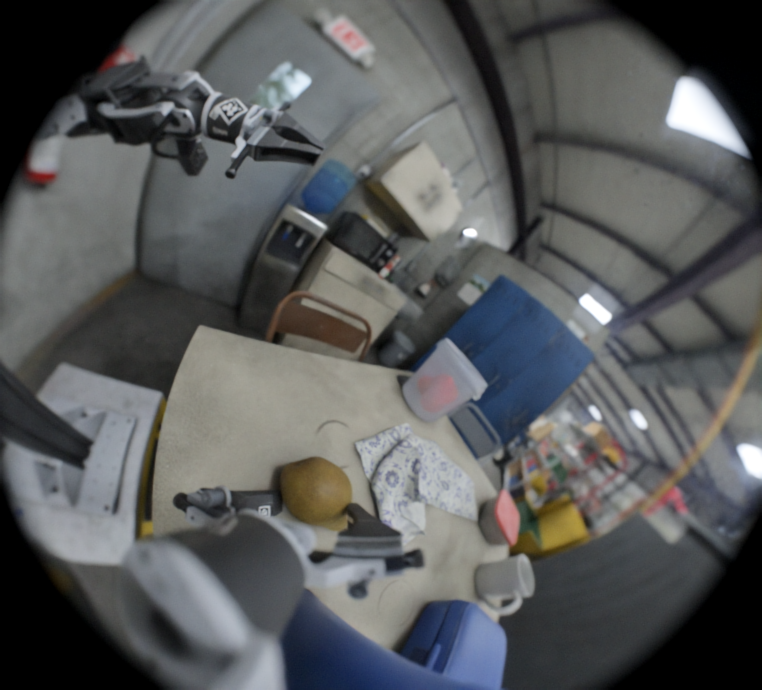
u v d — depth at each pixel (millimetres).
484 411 1219
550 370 906
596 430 868
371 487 191
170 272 482
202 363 139
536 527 705
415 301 2217
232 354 191
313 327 541
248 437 137
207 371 140
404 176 741
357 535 57
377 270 1191
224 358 175
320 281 866
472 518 224
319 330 564
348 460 214
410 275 1849
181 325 534
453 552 137
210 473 75
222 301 911
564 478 937
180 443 67
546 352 956
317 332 566
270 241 696
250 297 843
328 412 264
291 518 99
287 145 82
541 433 2061
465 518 220
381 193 913
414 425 405
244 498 65
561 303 1148
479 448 756
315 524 87
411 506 194
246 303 851
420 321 2421
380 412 360
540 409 894
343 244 924
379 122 522
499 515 200
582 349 728
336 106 327
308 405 245
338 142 577
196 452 76
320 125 405
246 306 864
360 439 264
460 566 112
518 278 1542
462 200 1288
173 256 443
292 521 96
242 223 652
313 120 362
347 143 603
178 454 59
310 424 221
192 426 88
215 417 118
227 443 111
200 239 525
